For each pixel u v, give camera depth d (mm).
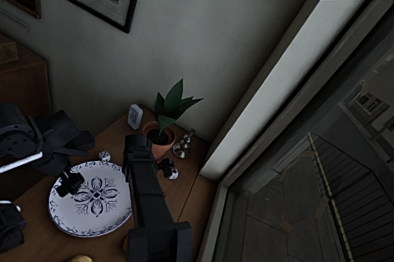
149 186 310
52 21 893
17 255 371
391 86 269
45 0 835
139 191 285
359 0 398
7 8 912
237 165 745
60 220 460
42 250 403
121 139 796
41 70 1031
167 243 234
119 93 1045
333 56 444
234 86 861
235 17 704
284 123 574
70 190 342
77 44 935
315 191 318
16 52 881
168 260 238
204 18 732
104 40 886
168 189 728
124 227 547
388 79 281
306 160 395
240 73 822
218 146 752
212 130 1026
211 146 977
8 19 947
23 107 1030
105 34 867
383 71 300
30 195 474
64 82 1110
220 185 813
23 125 236
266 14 672
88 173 605
